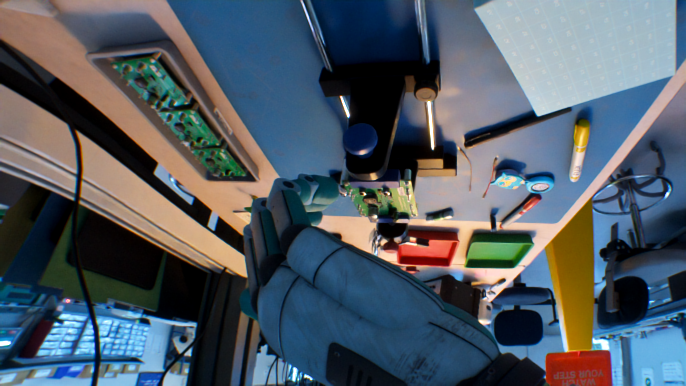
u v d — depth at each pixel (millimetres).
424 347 131
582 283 1167
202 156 441
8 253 513
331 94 321
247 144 454
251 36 285
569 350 1097
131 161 634
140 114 387
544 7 201
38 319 2539
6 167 362
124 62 284
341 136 429
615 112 349
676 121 1412
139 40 279
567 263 1207
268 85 346
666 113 1375
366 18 270
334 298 144
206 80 337
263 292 156
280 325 153
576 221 1252
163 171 2154
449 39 287
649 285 2254
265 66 321
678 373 2525
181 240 636
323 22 274
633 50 220
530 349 5090
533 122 368
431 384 129
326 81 305
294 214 161
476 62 310
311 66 322
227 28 274
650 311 2224
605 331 3011
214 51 298
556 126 384
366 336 138
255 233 181
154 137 437
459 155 454
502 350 5120
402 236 387
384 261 150
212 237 692
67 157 343
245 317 831
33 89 434
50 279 477
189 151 459
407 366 131
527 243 685
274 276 153
